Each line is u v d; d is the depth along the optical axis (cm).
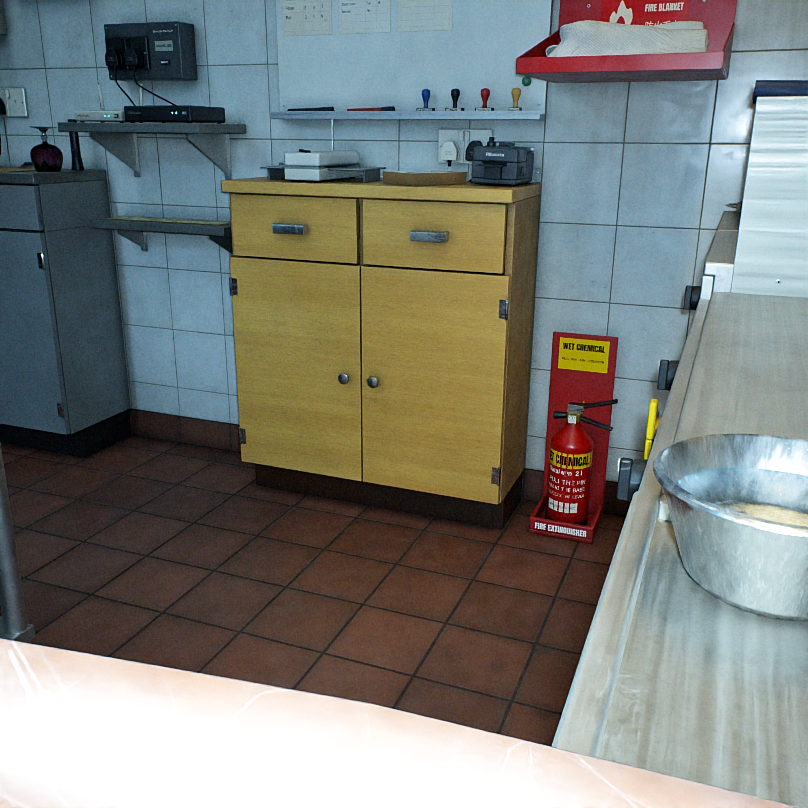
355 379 220.9
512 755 12.1
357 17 220.1
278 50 231.0
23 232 245.9
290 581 198.9
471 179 203.1
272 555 211.0
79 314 262.0
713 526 39.4
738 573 39.8
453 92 213.0
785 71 188.9
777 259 114.7
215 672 165.5
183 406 281.5
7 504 137.2
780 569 38.4
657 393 220.6
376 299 211.8
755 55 190.2
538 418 235.1
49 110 266.7
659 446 63.0
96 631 178.8
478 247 197.9
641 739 32.6
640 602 42.1
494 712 154.7
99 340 271.8
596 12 199.1
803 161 110.1
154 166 258.2
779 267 114.9
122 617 184.0
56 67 261.0
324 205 209.6
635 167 206.4
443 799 11.1
